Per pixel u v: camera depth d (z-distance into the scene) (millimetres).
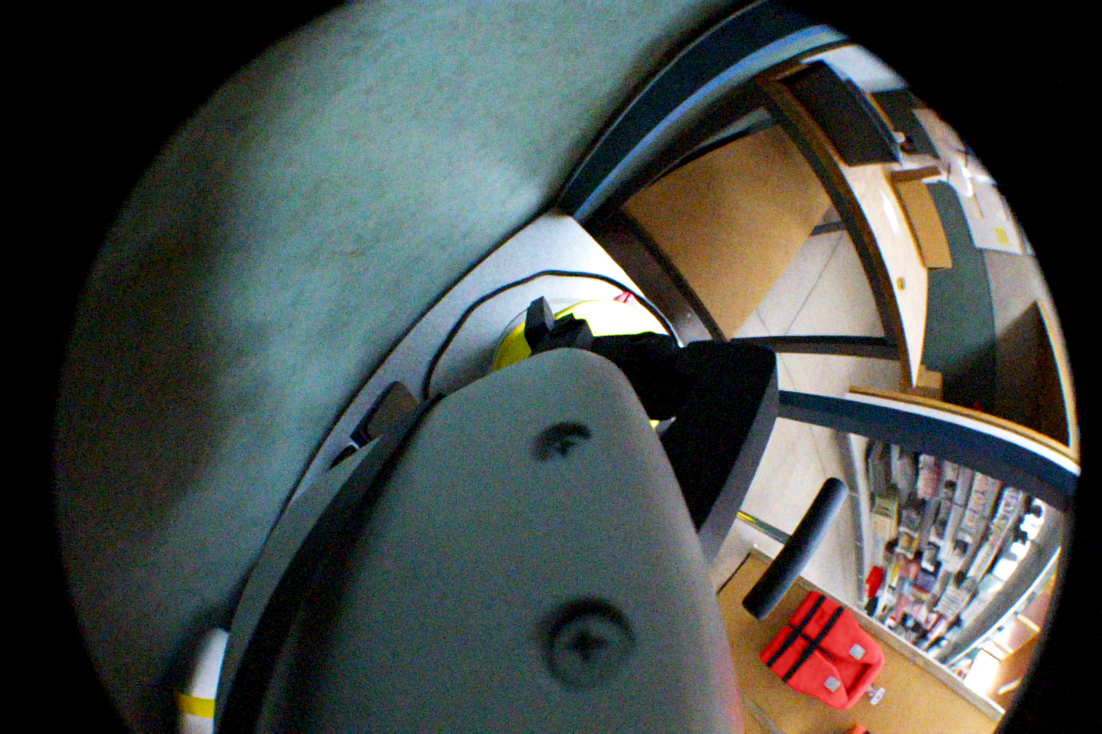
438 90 64
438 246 255
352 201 102
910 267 339
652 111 165
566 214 412
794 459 1539
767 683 1026
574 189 349
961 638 1144
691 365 56
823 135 185
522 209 344
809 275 1287
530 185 277
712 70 86
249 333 107
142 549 62
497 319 431
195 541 140
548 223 409
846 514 2021
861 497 1784
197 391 86
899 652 622
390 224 154
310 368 217
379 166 93
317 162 59
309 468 393
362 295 208
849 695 656
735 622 1374
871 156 148
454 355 426
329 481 54
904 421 241
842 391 1600
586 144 247
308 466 427
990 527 609
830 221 1270
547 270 424
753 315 1216
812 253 1263
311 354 201
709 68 85
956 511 1032
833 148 197
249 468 205
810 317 1349
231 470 170
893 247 293
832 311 1413
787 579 219
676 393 60
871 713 551
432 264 285
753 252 894
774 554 1705
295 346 168
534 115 134
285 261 95
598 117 186
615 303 276
